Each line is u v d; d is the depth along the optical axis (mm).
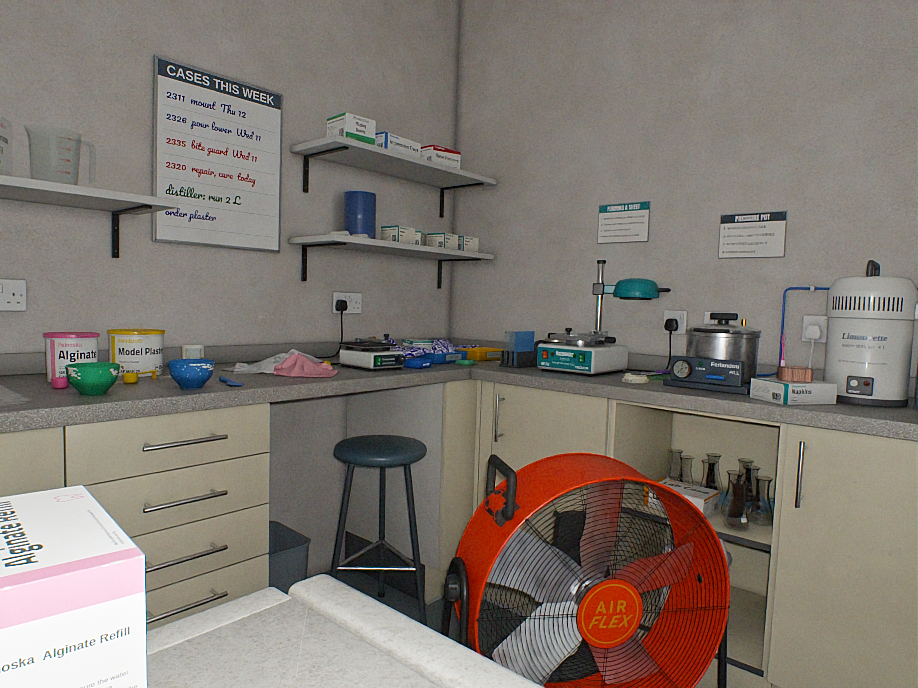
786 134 1980
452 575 1440
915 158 1754
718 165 2127
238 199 2099
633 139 2333
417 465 2271
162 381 1618
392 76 2603
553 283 2591
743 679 1692
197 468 1484
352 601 582
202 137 1988
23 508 322
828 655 1494
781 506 1559
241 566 1592
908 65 1756
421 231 2578
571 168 2517
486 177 2692
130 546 280
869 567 1432
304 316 2350
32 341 1675
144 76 1848
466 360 2302
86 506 329
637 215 2329
